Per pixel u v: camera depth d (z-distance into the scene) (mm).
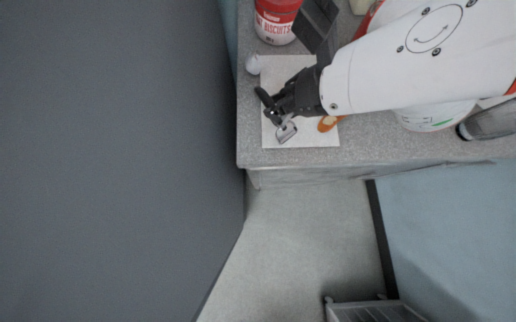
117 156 104
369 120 352
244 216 997
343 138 340
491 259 574
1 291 56
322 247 1114
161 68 155
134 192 117
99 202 91
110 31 101
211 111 324
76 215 80
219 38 414
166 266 155
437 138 343
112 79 102
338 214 1171
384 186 1054
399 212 946
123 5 112
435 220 754
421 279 826
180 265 182
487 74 87
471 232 627
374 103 144
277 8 320
